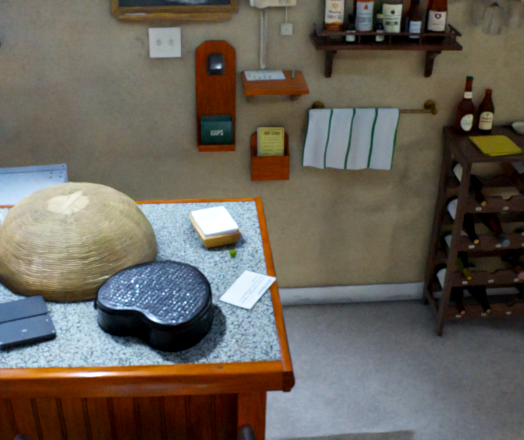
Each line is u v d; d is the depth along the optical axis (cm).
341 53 282.3
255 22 274.1
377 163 297.1
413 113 296.5
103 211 171.0
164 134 293.5
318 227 319.4
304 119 294.6
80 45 273.4
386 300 339.7
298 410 279.0
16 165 295.2
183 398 172.3
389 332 320.0
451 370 298.1
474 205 286.6
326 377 295.2
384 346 311.8
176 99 286.7
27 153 293.0
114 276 160.7
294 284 333.1
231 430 178.6
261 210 199.0
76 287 162.4
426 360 303.7
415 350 309.4
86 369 143.8
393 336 317.6
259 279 171.1
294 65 283.4
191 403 173.2
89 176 300.0
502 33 282.2
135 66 279.0
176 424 176.3
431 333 319.1
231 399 173.5
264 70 282.6
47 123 287.5
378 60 284.6
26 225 166.9
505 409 277.7
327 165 297.1
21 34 269.4
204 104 286.5
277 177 299.8
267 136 295.1
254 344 151.8
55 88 280.8
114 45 274.4
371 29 268.4
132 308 150.9
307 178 307.5
